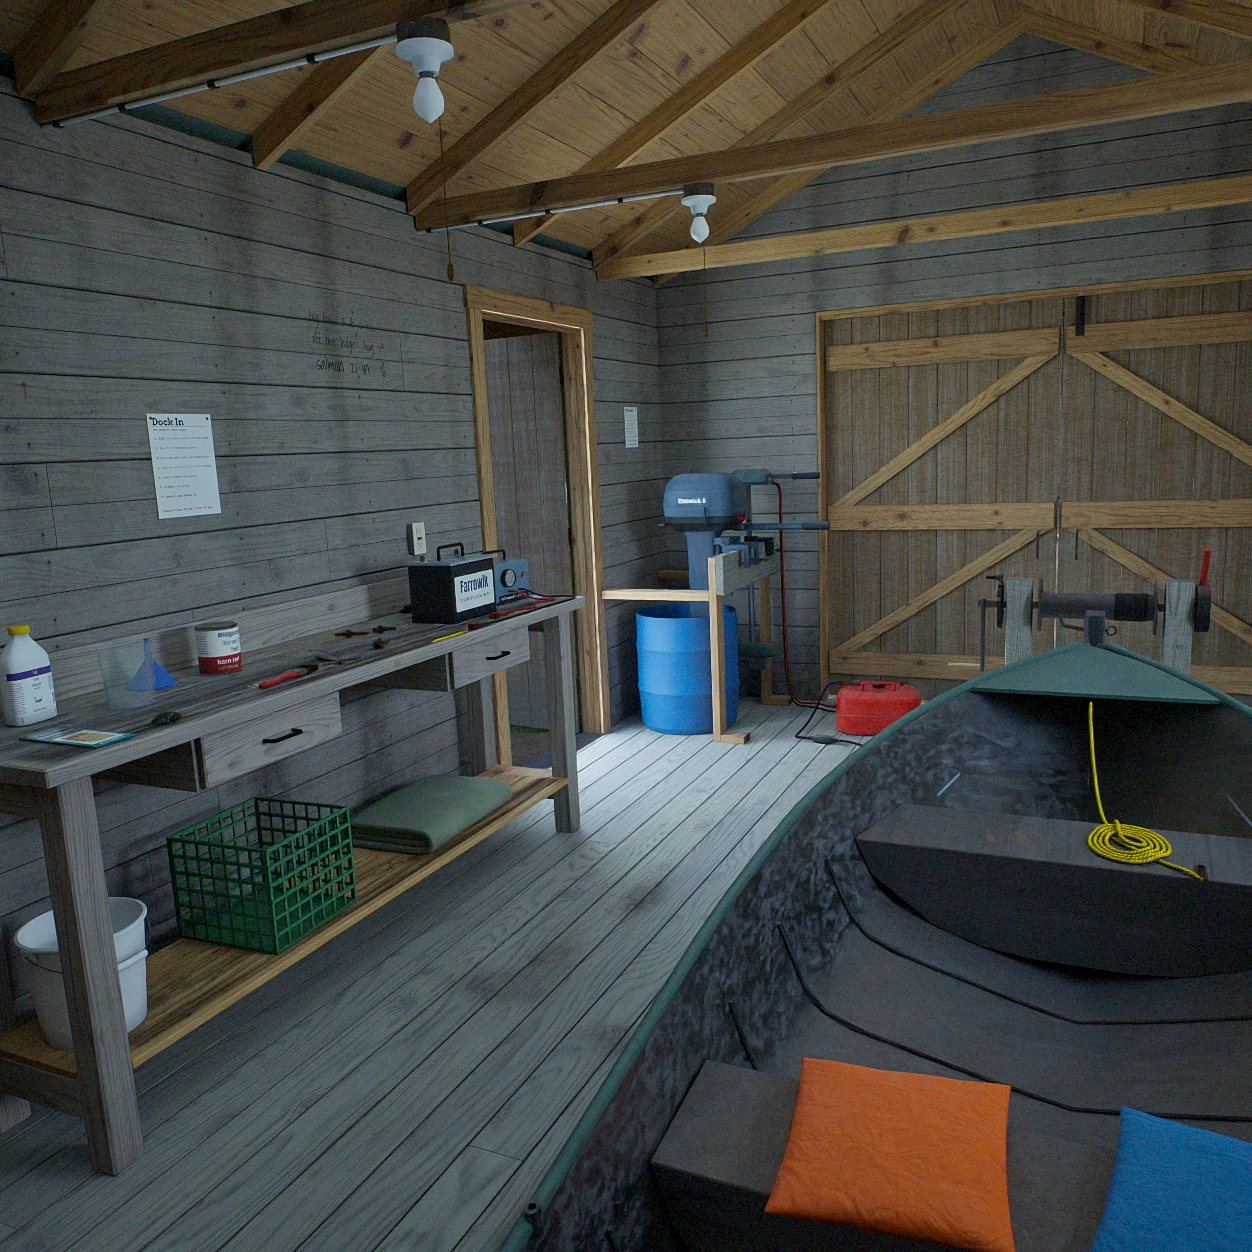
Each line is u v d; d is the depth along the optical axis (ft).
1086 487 16.642
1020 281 16.281
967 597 17.723
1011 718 10.523
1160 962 8.148
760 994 7.415
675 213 15.874
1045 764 10.509
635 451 18.228
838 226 17.289
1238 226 14.959
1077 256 15.888
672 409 19.092
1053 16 15.294
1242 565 15.917
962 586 17.726
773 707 18.594
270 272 10.238
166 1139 7.379
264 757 8.037
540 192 11.531
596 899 10.993
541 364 16.440
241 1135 7.385
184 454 9.345
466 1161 7.007
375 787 11.982
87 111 7.768
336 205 11.067
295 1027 8.767
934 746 9.978
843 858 8.795
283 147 9.874
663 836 12.682
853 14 13.233
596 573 16.857
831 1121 5.716
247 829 9.646
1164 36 14.307
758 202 17.578
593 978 9.353
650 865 11.823
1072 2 14.479
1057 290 16.085
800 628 18.802
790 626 18.895
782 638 18.981
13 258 7.851
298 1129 7.423
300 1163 7.062
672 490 16.773
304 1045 8.490
